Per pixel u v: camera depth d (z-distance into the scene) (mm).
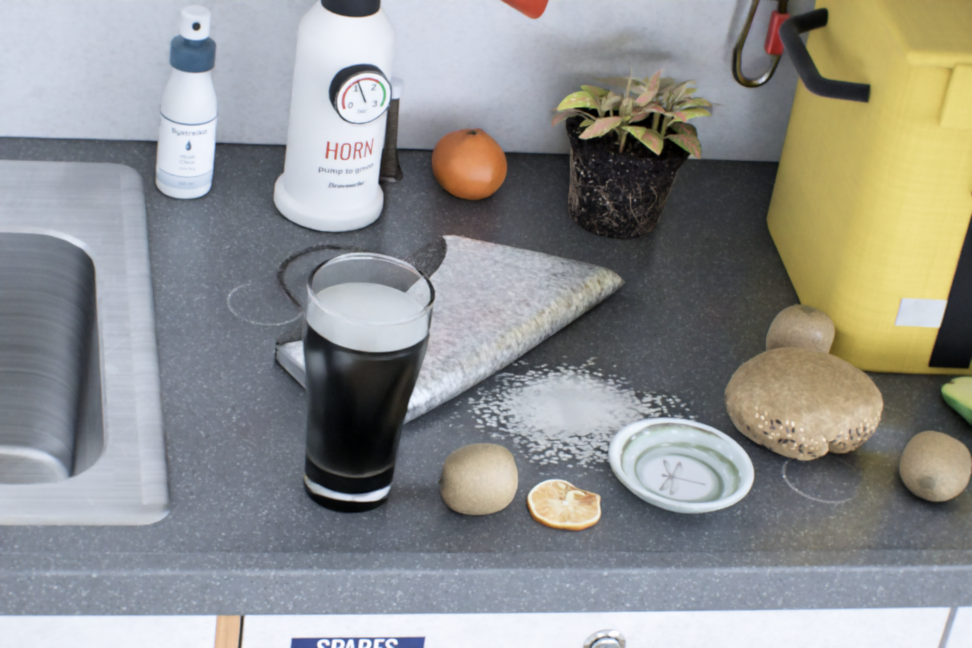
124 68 1765
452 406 1562
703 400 1608
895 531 1510
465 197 1784
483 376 1576
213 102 1707
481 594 1407
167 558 1366
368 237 1730
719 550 1469
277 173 1791
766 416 1530
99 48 1752
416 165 1830
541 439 1543
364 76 1652
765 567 1436
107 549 1389
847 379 1560
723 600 1444
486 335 1589
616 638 1461
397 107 1777
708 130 1886
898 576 1458
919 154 1563
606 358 1636
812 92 1603
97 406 1548
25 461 1755
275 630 1412
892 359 1658
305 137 1698
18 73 1752
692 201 1842
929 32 1541
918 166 1568
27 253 1682
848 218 1626
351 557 1390
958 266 1616
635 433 1530
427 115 1834
